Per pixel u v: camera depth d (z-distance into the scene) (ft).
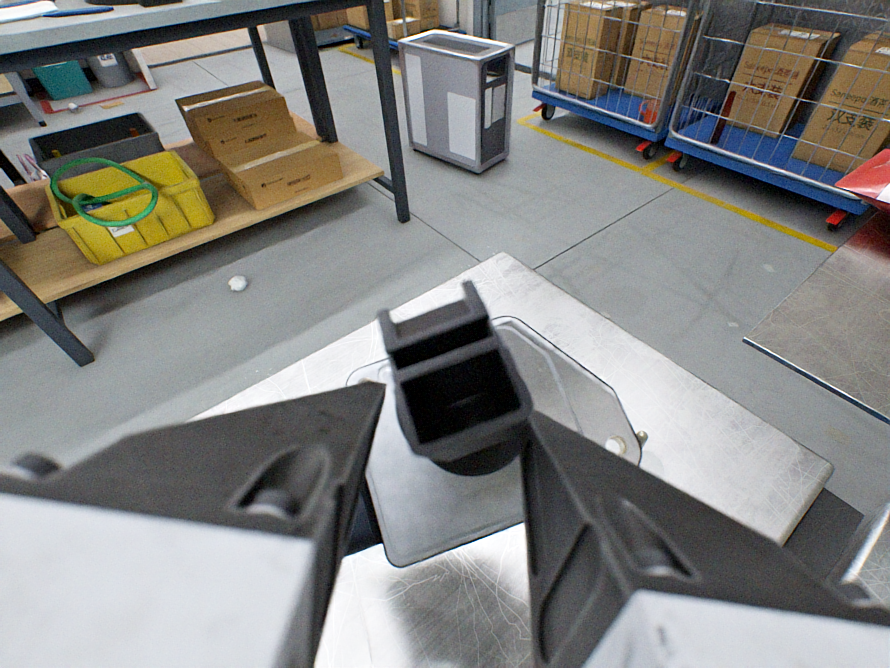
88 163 5.366
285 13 3.834
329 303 4.905
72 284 4.420
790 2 6.004
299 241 5.747
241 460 0.200
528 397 0.227
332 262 5.419
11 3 3.343
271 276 5.263
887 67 4.333
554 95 7.440
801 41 5.526
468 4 10.395
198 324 4.733
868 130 5.145
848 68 5.016
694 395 0.939
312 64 5.785
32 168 7.437
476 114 6.184
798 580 0.193
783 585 0.186
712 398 0.933
